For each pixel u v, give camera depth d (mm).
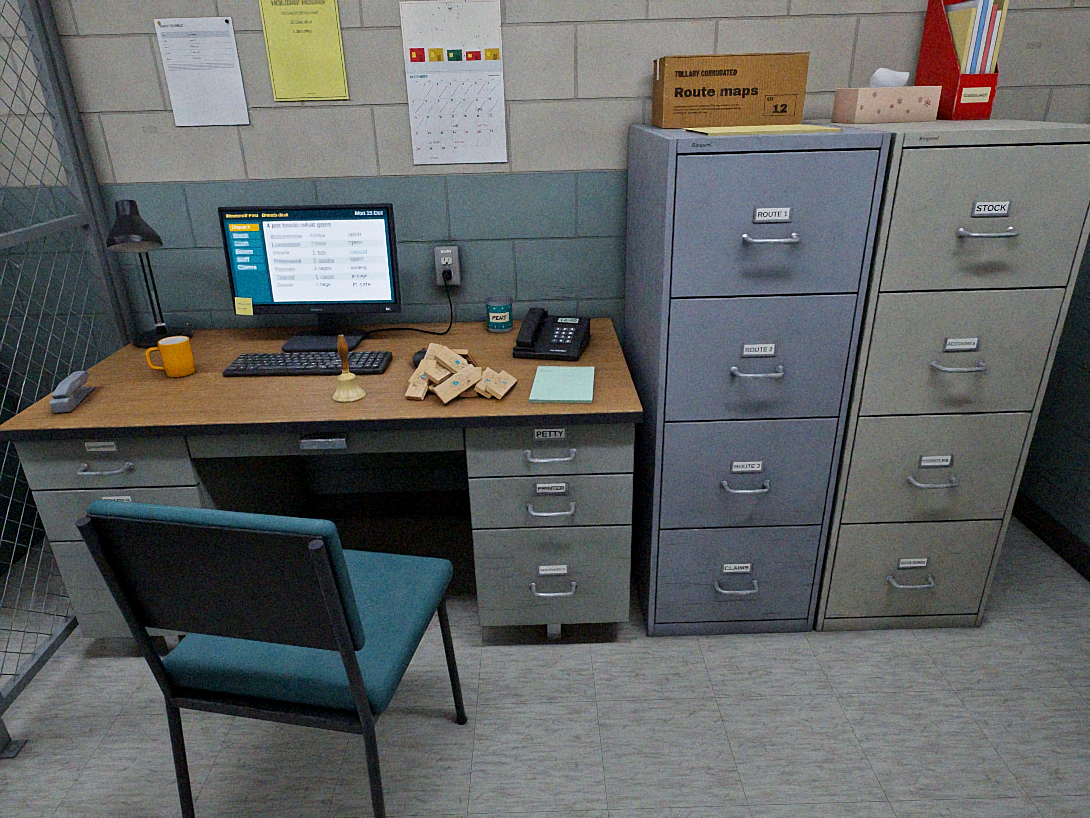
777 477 1856
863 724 1762
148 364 1961
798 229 1602
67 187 2202
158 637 2112
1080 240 1622
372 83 2097
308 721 1280
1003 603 2154
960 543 1946
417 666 1979
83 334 2390
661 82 1872
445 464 2606
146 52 2057
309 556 1077
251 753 1730
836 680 1894
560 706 1838
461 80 2095
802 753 1691
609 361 2002
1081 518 2263
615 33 2054
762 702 1833
